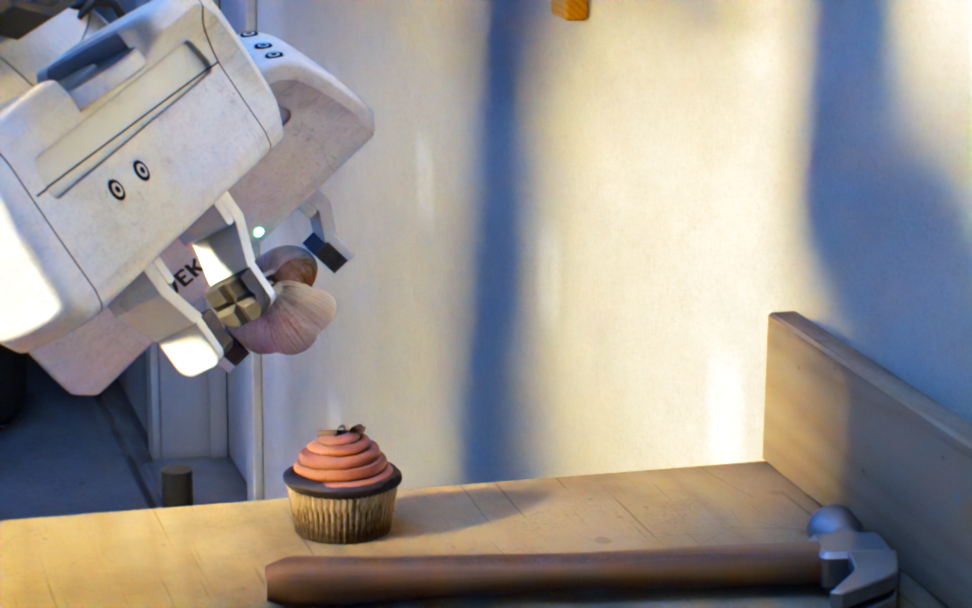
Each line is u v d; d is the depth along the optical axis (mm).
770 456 1621
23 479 4277
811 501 1559
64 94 904
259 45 1236
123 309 922
